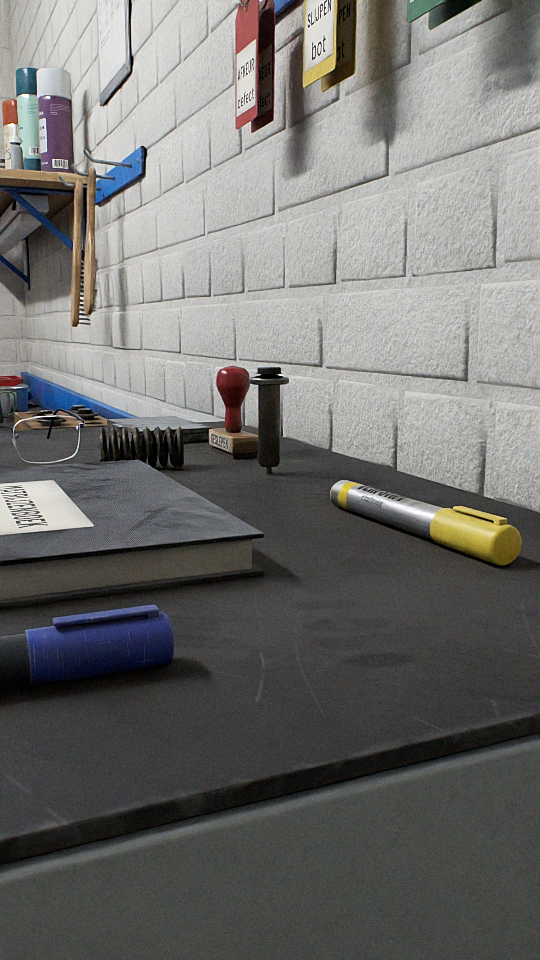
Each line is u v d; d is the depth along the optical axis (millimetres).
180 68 1070
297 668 256
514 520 453
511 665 258
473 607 312
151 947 184
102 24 1413
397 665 258
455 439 567
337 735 214
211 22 944
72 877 173
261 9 740
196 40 998
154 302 1265
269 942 197
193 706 230
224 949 192
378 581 344
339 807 198
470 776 214
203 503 407
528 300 492
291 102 769
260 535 348
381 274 646
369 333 666
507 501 526
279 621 297
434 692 239
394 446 646
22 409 2066
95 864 175
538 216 479
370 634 284
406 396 622
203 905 188
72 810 180
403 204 610
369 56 636
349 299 693
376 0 621
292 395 811
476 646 274
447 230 561
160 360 1253
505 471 521
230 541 347
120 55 1315
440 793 210
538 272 486
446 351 571
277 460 589
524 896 229
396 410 640
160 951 185
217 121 951
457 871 217
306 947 202
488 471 543
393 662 260
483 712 227
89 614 247
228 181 935
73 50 1701
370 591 330
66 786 190
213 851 186
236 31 760
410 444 621
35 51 2155
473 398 552
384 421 654
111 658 243
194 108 1023
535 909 232
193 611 307
